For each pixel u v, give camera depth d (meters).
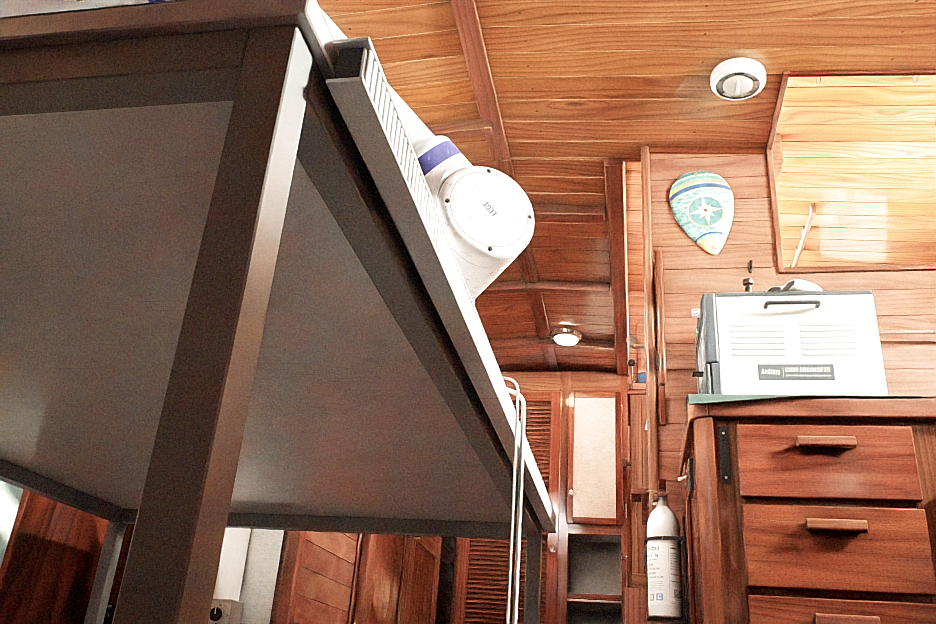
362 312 1.086
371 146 0.715
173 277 1.031
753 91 2.611
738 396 1.967
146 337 1.220
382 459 1.756
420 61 2.718
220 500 0.493
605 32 2.517
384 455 1.725
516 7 2.476
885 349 2.533
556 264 3.894
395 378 1.302
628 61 2.615
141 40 0.644
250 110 0.592
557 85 2.764
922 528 1.790
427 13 2.530
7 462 2.029
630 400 3.460
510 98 2.858
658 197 2.905
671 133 2.906
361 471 1.864
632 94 2.753
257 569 2.741
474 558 4.644
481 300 4.290
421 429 1.540
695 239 2.797
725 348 2.098
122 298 1.100
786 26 2.396
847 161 3.785
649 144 2.980
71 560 2.475
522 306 4.343
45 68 0.650
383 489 2.011
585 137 2.995
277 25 0.625
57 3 1.322
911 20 2.313
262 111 0.589
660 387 2.595
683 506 2.344
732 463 1.942
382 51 2.681
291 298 1.062
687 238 2.816
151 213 0.893
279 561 2.754
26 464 2.046
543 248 3.774
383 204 0.833
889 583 1.756
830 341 2.053
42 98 0.664
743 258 2.747
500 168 3.217
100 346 1.268
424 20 2.556
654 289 2.758
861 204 4.069
